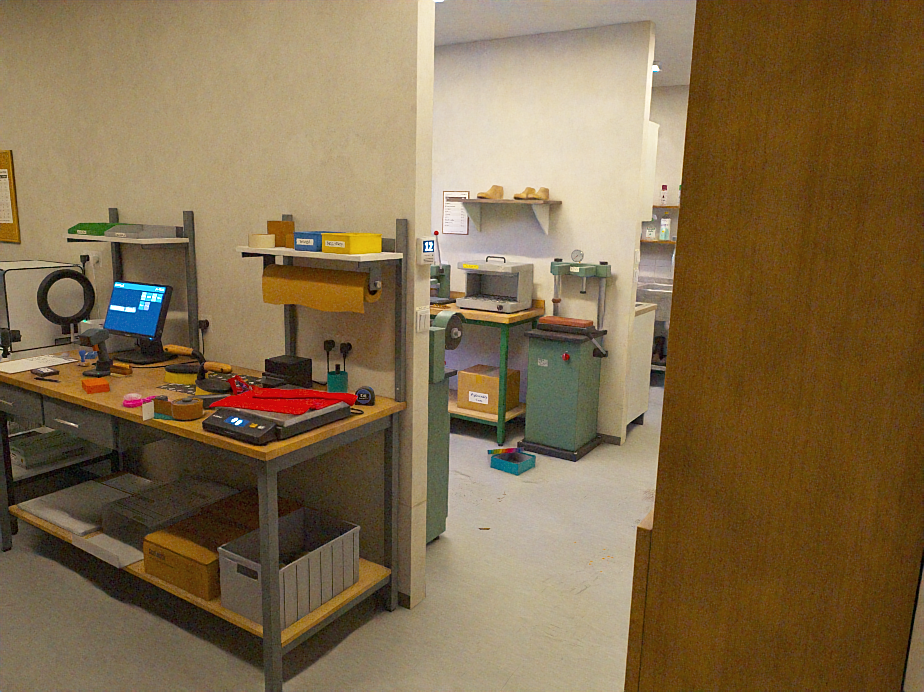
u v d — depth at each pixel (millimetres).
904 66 631
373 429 2515
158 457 3546
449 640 2580
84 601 2772
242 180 2920
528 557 3208
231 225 2997
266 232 2890
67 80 3483
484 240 5092
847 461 704
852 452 700
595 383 4634
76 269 3607
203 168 3039
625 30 4333
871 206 660
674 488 805
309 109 2666
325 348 2762
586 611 2788
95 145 3438
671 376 787
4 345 3212
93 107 3401
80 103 3453
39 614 2678
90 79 3380
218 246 3062
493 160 4957
